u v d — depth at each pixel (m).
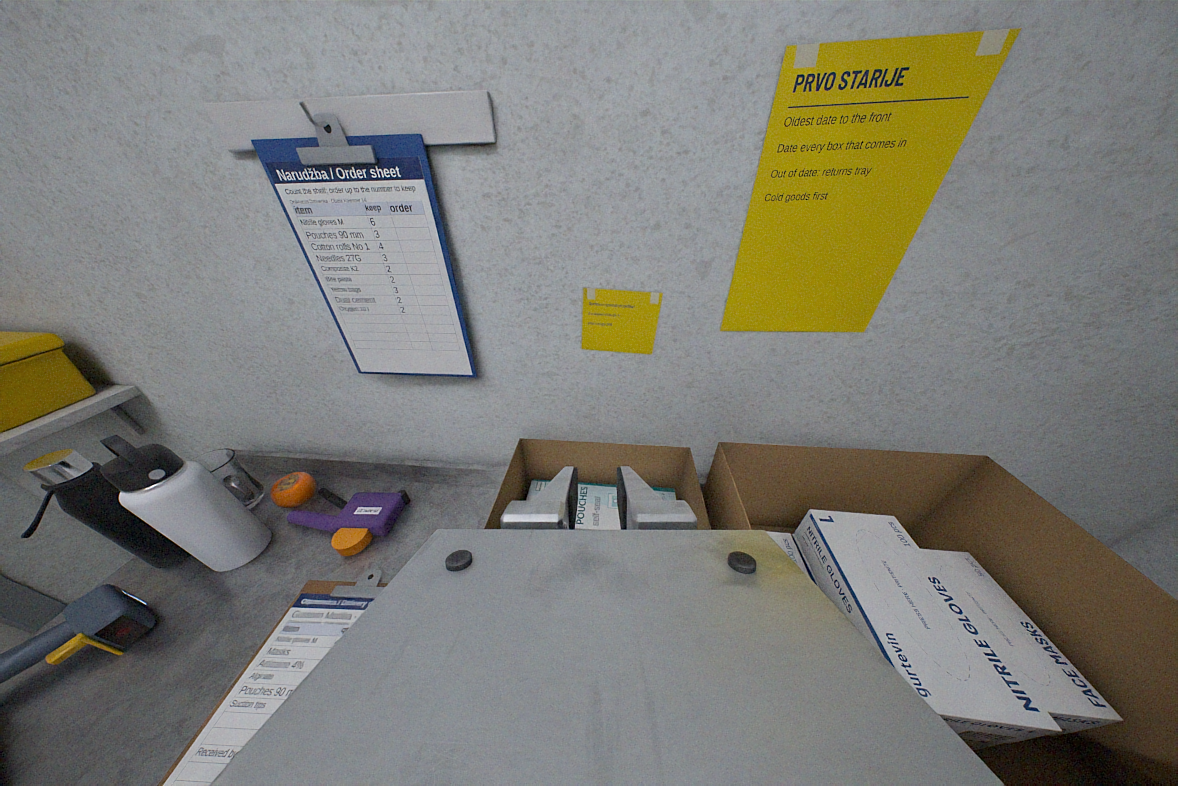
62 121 0.414
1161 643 0.323
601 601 0.063
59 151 0.435
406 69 0.353
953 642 0.358
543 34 0.327
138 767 0.382
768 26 0.310
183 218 0.472
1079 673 0.369
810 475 0.538
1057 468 0.581
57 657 0.442
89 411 0.627
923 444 0.579
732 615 0.059
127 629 0.472
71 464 0.468
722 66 0.328
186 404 0.710
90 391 0.646
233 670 0.457
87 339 0.627
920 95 0.325
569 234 0.434
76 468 0.472
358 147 0.380
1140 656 0.335
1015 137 0.338
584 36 0.325
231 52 0.359
